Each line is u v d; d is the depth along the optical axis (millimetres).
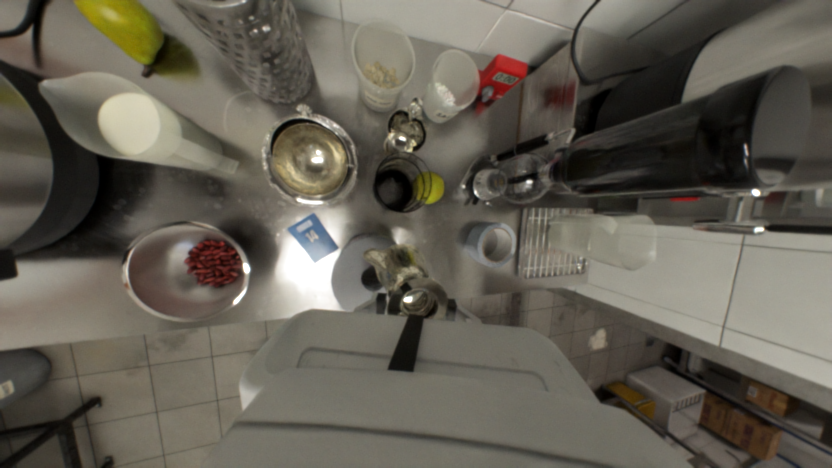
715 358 659
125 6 236
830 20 169
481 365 106
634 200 728
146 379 1017
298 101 342
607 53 342
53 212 246
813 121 179
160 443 1069
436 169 420
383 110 379
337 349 113
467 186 443
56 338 300
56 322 298
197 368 1069
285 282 372
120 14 235
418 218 423
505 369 106
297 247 370
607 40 339
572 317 1762
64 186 247
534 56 427
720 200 561
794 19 186
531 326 1650
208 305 311
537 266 518
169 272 305
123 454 1032
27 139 217
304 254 375
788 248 546
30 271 285
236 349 1106
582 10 329
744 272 607
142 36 255
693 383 2122
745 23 221
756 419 1736
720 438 1912
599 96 349
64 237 289
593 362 1913
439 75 366
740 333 615
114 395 992
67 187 249
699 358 1995
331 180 344
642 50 362
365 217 395
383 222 405
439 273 452
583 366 1883
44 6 258
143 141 236
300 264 375
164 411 1055
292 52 257
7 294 281
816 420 1625
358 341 119
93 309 307
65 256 292
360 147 376
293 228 361
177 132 242
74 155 252
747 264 602
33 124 223
